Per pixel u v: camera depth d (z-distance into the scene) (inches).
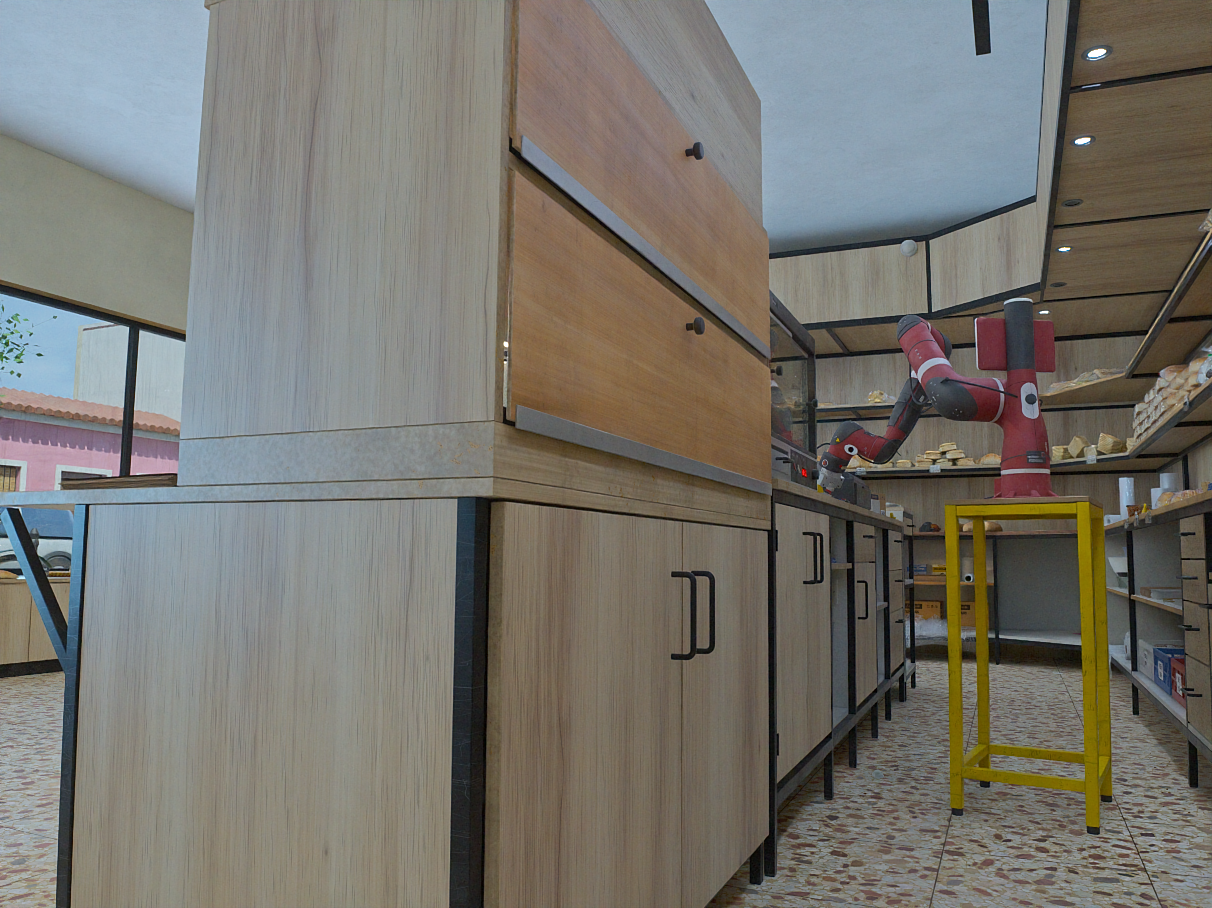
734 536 71.30
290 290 43.81
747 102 81.57
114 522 47.46
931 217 267.97
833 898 75.22
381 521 40.52
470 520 38.49
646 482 54.30
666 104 59.96
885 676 159.67
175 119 209.56
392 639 39.69
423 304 40.55
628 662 50.98
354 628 40.56
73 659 47.56
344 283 42.50
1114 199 162.88
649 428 54.23
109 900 45.15
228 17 47.58
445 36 41.57
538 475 41.90
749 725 73.64
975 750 108.70
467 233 39.98
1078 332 260.16
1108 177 153.44
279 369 43.60
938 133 214.26
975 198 252.99
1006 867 82.47
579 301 45.87
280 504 42.96
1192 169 149.18
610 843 47.94
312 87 44.59
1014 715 163.61
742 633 72.54
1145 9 105.32
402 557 39.88
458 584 38.43
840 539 126.70
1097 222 173.42
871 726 143.37
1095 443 259.42
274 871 41.10
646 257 54.48
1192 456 206.40
